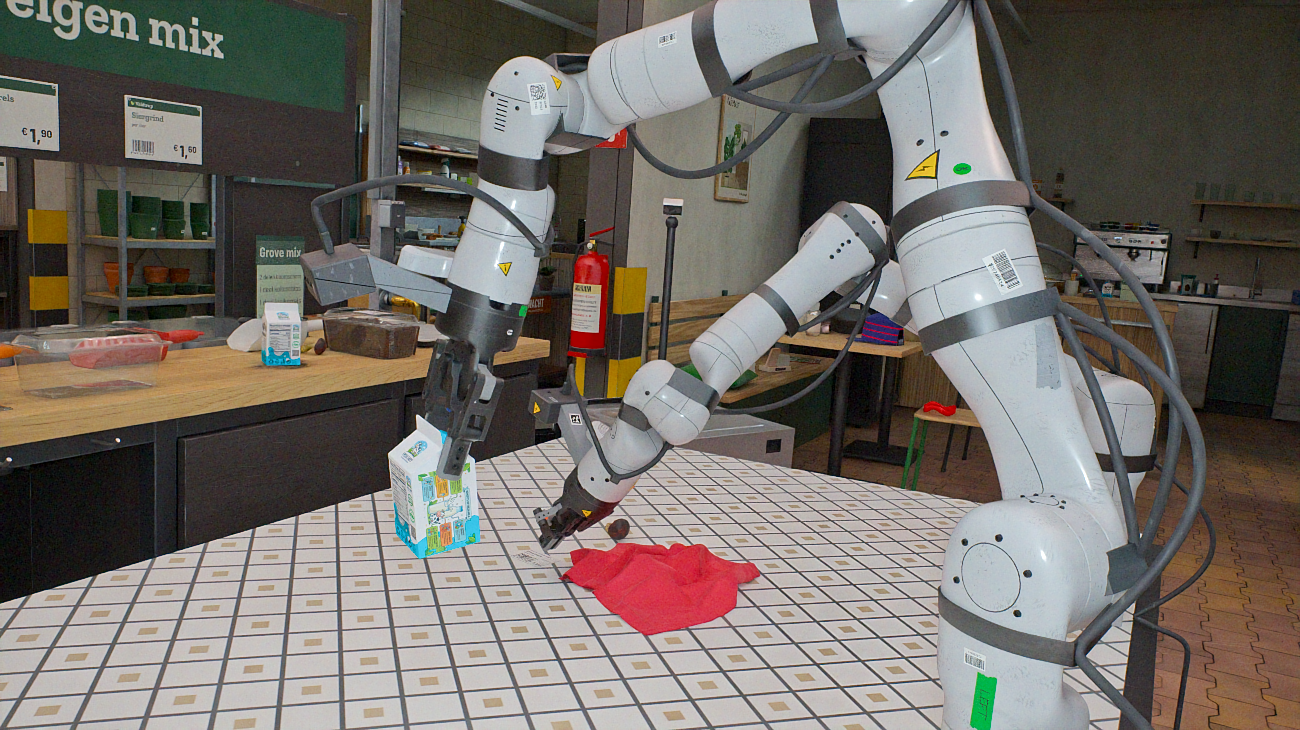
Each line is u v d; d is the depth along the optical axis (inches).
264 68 97.22
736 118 209.28
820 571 58.71
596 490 50.99
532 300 251.04
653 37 31.70
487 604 50.39
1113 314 258.78
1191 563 161.71
